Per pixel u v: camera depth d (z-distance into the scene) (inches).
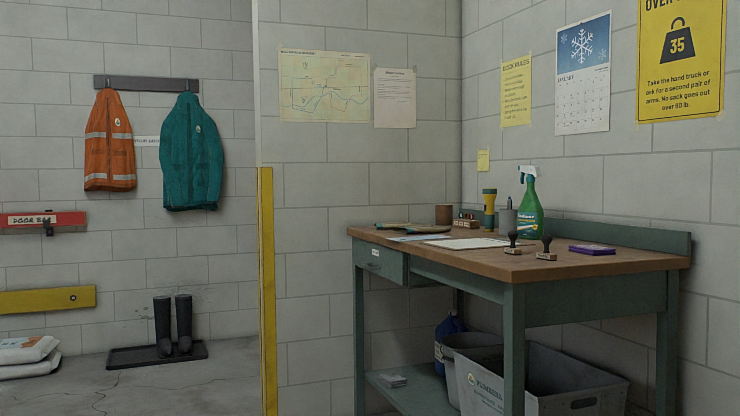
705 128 63.25
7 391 124.29
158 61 151.23
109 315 150.63
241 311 162.55
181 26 152.71
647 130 70.60
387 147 107.39
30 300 142.84
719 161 61.83
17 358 130.25
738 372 60.65
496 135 101.40
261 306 103.97
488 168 103.95
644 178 71.27
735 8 59.63
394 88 107.12
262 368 105.15
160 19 150.82
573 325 84.31
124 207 150.38
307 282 103.50
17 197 141.83
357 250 100.39
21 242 142.68
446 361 88.54
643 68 70.80
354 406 105.65
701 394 64.86
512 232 66.84
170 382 128.30
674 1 66.36
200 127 152.11
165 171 149.12
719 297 62.37
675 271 64.93
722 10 60.90
